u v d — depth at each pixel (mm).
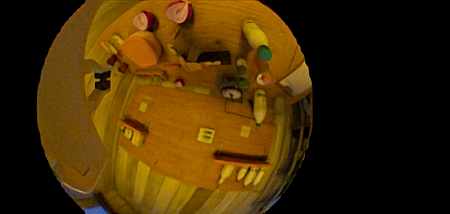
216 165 439
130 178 595
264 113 270
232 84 352
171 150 557
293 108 241
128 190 557
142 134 558
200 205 355
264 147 337
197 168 471
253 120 429
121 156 687
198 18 147
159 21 183
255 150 365
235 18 95
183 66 421
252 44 93
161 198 462
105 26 281
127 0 234
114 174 652
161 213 385
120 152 702
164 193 476
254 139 392
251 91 375
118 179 628
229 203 276
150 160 578
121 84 682
